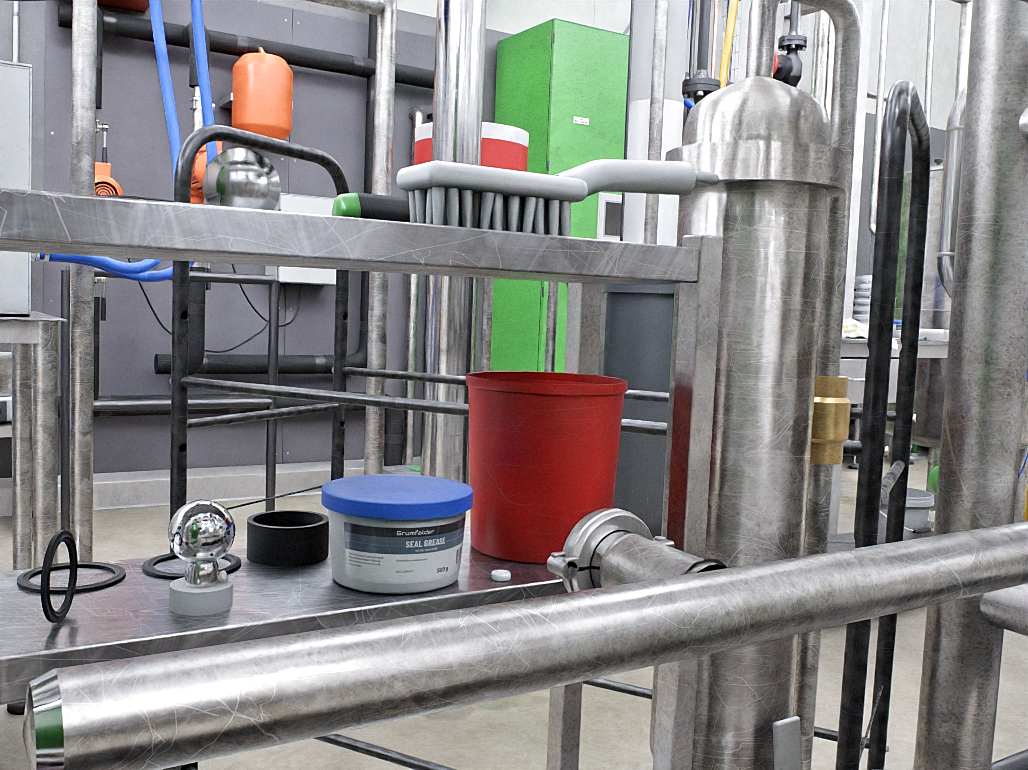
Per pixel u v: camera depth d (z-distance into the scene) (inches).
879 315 45.85
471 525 28.21
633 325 94.89
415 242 22.20
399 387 192.03
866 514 46.62
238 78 160.43
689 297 27.19
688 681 28.04
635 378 94.98
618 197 188.02
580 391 26.10
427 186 23.65
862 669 47.23
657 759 28.53
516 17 198.56
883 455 46.55
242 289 161.61
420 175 23.49
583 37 180.59
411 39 186.49
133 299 163.85
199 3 81.28
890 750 82.75
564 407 26.11
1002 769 43.23
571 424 26.22
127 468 165.85
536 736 83.06
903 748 83.23
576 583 22.09
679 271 26.51
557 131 179.43
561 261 24.40
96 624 20.38
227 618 21.14
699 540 27.74
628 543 21.72
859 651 47.14
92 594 22.38
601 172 26.48
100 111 158.33
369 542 23.14
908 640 111.78
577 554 22.04
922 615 121.57
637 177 27.12
